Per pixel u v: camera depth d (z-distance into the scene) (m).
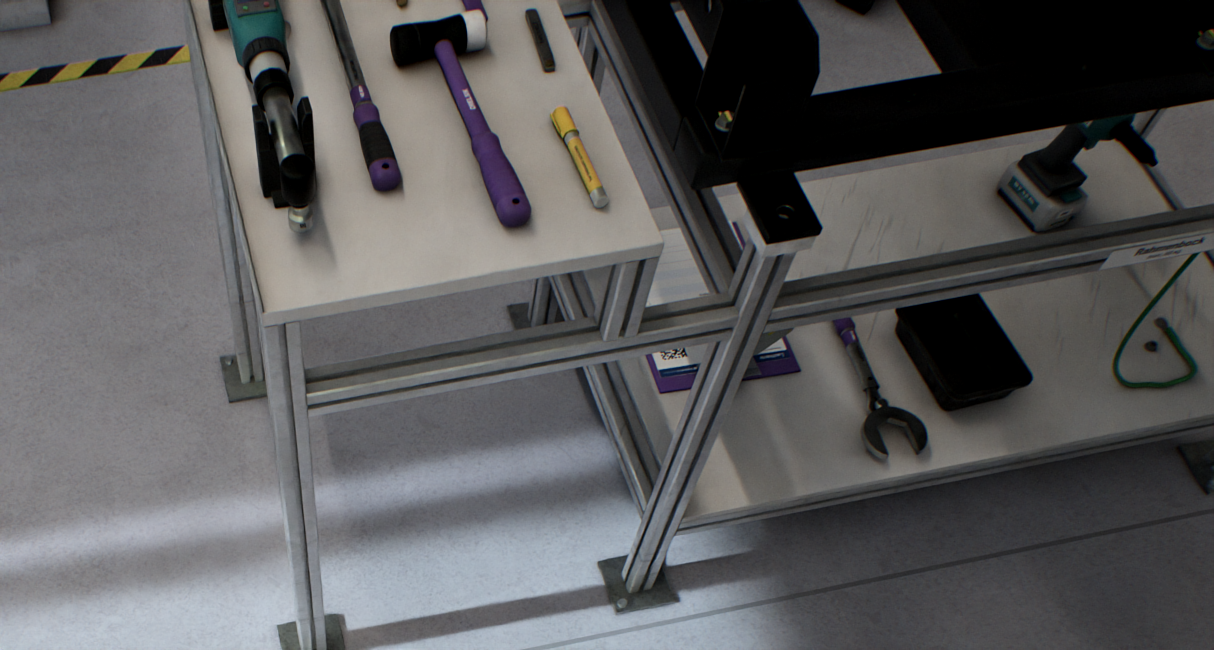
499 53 1.343
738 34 1.184
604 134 1.284
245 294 1.938
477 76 1.327
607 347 1.349
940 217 2.003
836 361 1.873
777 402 1.839
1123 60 1.281
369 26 1.366
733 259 1.389
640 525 1.815
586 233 1.222
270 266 1.208
